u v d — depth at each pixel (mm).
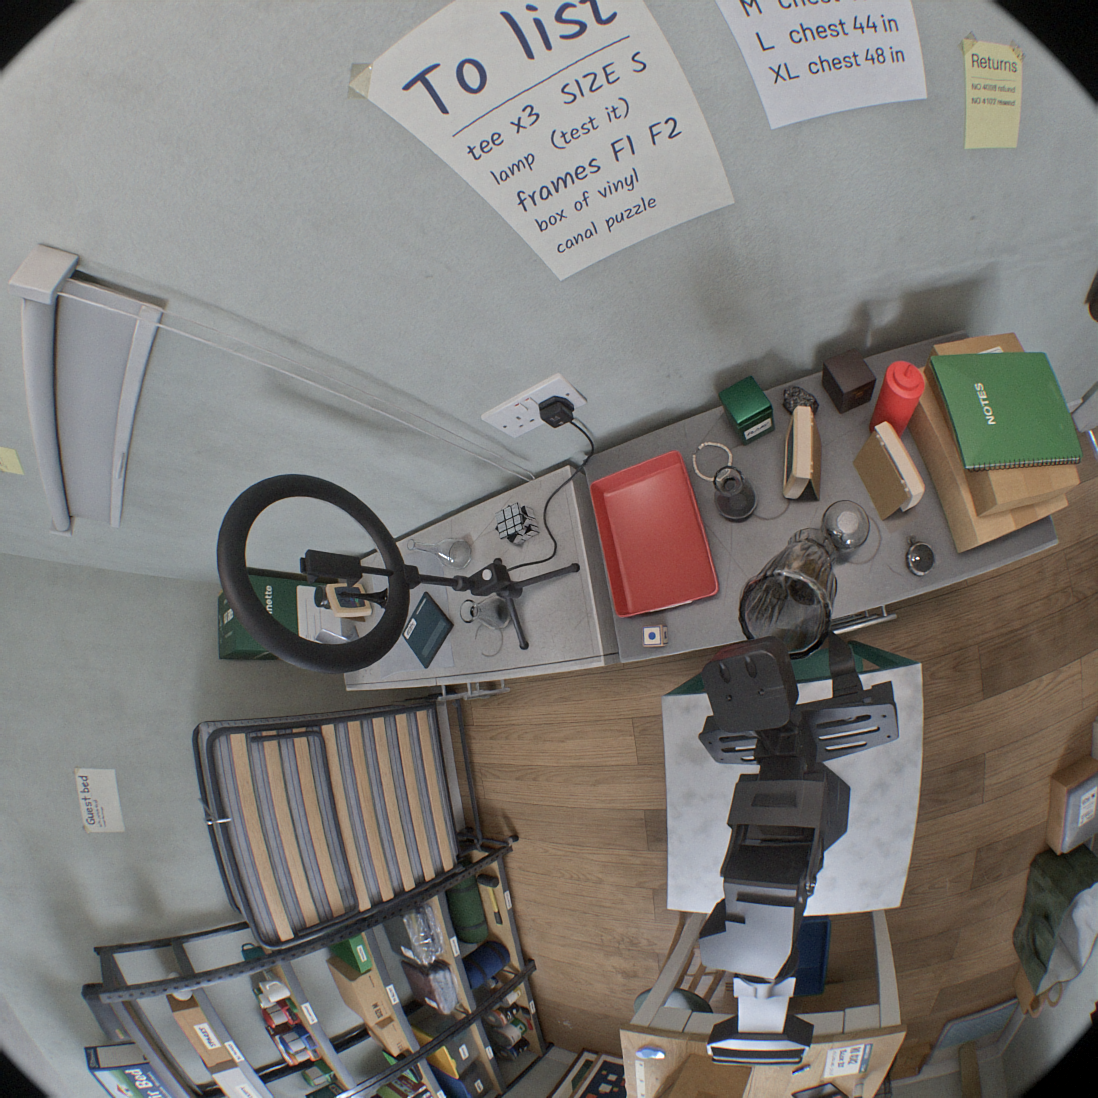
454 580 622
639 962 1190
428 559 990
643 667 1449
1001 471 258
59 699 615
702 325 461
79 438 345
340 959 948
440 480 812
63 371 235
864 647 802
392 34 103
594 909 1366
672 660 1391
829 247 307
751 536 581
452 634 912
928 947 540
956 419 289
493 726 1801
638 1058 486
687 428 661
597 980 1263
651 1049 476
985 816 605
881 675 482
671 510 660
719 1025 187
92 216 121
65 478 402
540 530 810
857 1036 249
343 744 1173
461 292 379
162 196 152
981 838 586
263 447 568
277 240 254
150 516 660
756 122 180
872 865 409
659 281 387
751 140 200
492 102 177
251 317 329
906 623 940
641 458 705
